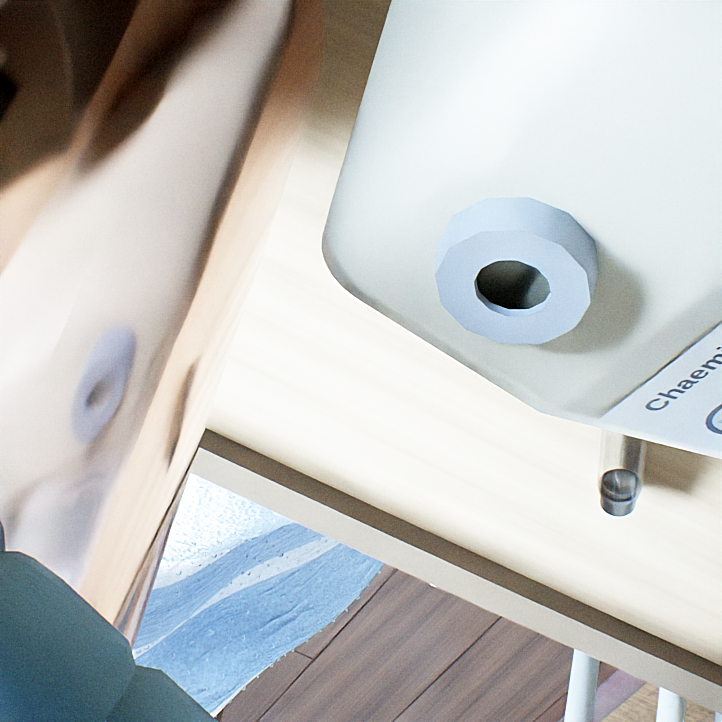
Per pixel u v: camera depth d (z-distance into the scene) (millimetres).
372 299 230
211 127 226
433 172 215
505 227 210
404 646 1673
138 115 214
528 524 356
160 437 204
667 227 211
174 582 782
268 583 916
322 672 1727
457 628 1640
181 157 218
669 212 210
